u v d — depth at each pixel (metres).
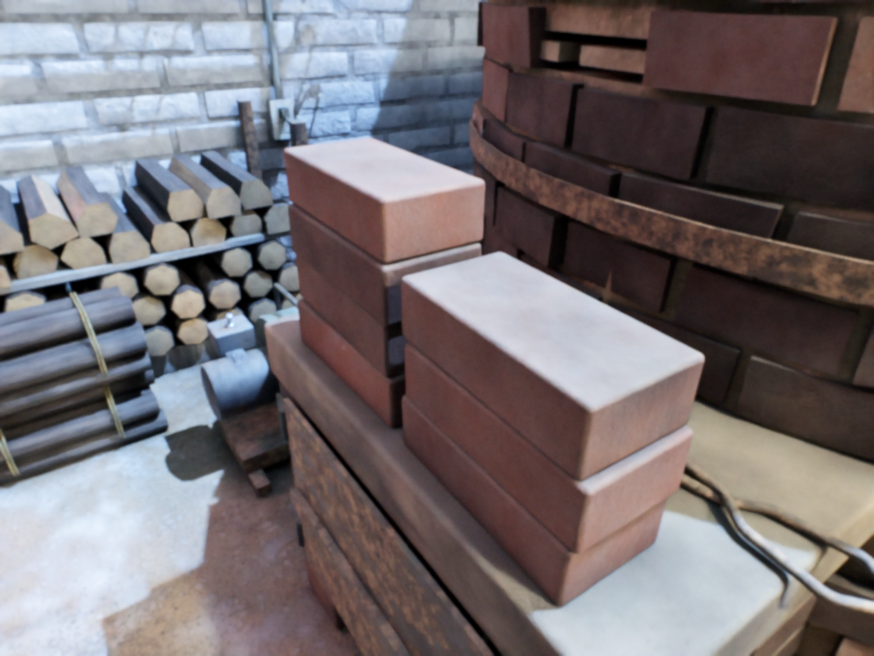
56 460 1.272
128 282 1.438
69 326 1.206
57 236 1.323
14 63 1.509
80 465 1.302
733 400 0.631
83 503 1.206
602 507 0.385
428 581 0.536
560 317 0.438
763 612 0.443
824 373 0.559
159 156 1.784
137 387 1.354
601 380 0.367
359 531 0.660
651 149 0.591
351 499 0.651
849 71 0.460
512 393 0.405
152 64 1.675
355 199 0.527
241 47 1.789
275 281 1.692
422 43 2.122
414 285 0.486
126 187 1.705
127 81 1.657
